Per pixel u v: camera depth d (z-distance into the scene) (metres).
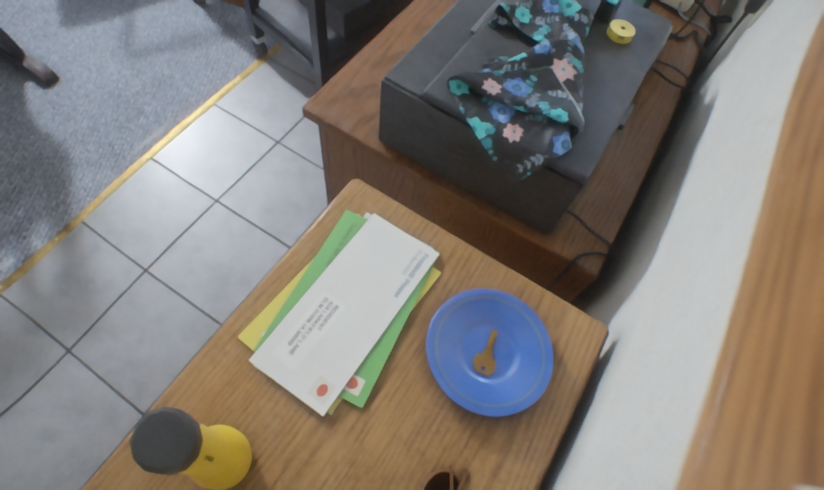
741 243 0.431
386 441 0.531
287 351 0.562
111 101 1.793
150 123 1.759
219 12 2.069
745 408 0.114
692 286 0.489
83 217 1.555
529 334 0.588
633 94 0.756
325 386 0.546
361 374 0.558
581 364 0.592
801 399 0.099
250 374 0.552
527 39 0.793
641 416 0.429
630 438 0.424
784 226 0.144
